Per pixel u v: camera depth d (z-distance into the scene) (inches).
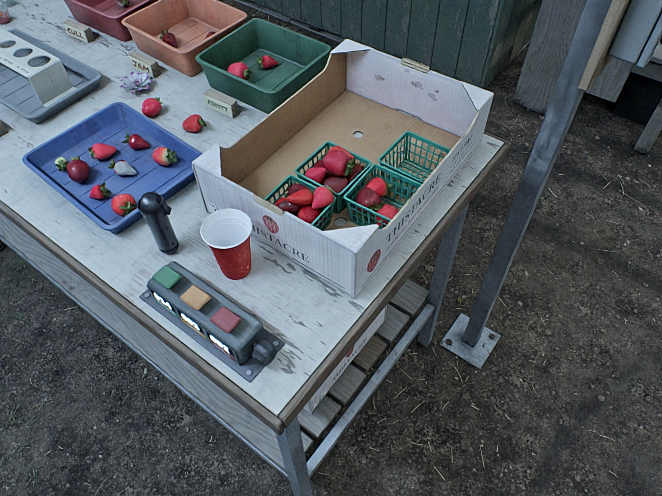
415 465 60.19
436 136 43.26
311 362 31.40
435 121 43.68
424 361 68.00
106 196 39.95
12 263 79.11
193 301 30.47
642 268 76.17
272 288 34.68
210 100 45.52
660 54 78.56
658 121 85.52
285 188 39.98
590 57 33.67
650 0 30.70
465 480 59.11
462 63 98.06
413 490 58.56
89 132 44.09
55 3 58.42
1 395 66.46
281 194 37.26
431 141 39.12
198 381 54.82
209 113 46.00
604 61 35.12
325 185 37.36
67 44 53.26
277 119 40.73
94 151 41.44
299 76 44.36
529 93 96.46
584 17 34.32
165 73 49.81
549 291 74.08
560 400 64.47
